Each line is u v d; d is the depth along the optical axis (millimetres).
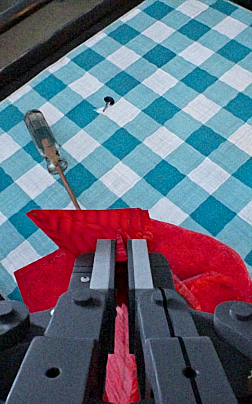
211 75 458
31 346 69
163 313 88
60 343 70
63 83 476
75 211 133
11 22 507
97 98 458
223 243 328
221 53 474
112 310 103
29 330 89
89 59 492
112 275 107
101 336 85
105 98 442
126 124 434
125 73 474
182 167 399
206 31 496
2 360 84
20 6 508
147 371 74
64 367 64
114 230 135
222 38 486
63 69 489
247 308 87
